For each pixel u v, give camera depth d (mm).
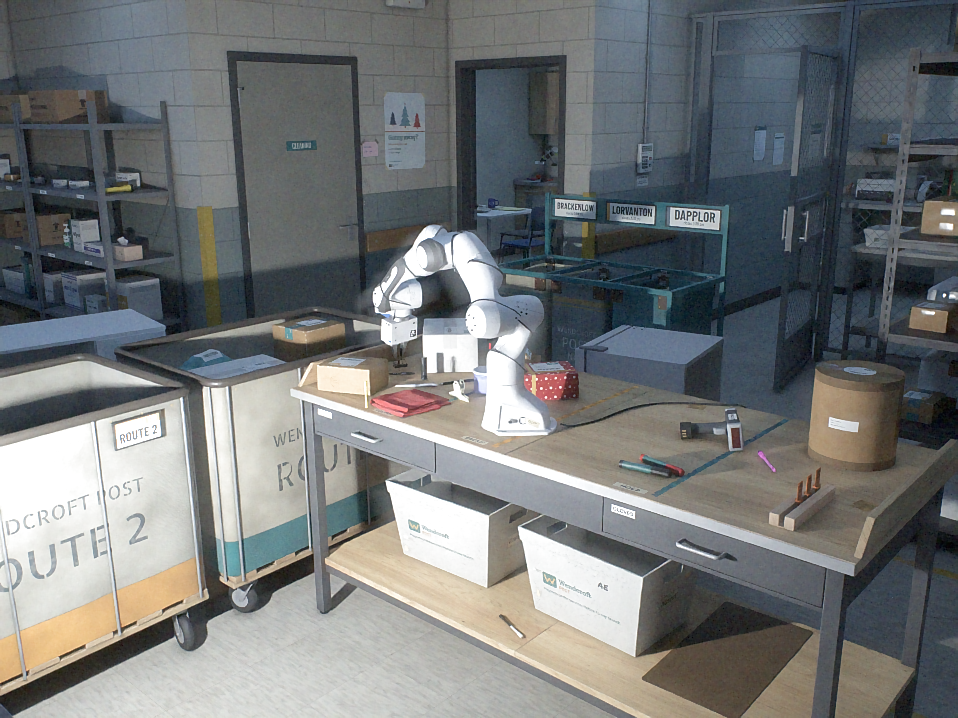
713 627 2802
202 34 5217
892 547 2209
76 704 2817
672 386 3404
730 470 2365
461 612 2900
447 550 3114
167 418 2876
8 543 2551
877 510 1963
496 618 2864
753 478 2313
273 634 3185
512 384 2628
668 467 2346
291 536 3329
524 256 9764
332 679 2931
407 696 2843
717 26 6546
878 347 3687
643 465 2351
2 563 2545
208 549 3234
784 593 2042
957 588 3452
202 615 3308
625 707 2447
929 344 3557
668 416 2781
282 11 5588
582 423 2707
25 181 5865
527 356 3177
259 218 5707
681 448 2520
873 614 3281
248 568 3209
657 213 4805
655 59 6437
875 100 8784
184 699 2837
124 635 2892
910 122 3437
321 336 3761
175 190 5571
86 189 5713
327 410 3042
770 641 2727
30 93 5704
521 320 2595
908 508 2112
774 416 2773
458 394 2956
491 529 2956
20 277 6550
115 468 2764
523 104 11053
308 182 5943
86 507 2710
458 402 2929
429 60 6576
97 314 4743
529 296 2649
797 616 3272
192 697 2847
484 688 2880
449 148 6885
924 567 2515
